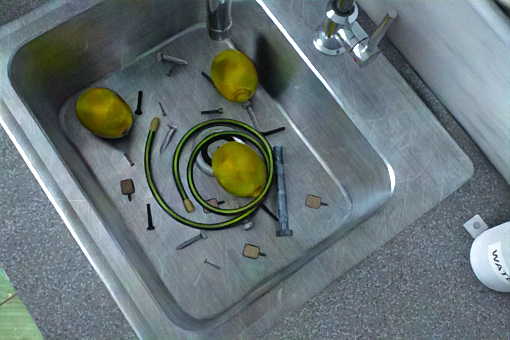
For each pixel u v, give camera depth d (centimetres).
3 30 74.6
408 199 72.3
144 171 88.5
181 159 89.5
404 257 70.4
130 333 65.6
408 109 75.8
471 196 73.3
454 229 71.9
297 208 88.7
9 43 74.3
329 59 77.0
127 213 86.5
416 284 69.6
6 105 71.9
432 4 66.9
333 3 72.7
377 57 77.5
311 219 88.3
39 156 70.4
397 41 77.8
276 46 82.1
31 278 66.5
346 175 86.6
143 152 89.4
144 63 93.6
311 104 83.0
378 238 70.4
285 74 84.9
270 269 85.7
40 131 71.3
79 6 76.5
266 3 78.7
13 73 74.6
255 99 93.3
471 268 70.7
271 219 87.9
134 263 70.0
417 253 70.7
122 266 67.4
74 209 68.9
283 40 79.1
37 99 81.8
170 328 65.8
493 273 66.1
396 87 76.6
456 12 64.1
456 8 63.7
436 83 75.6
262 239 86.9
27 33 74.9
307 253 85.9
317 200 88.8
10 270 66.6
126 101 91.5
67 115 90.1
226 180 83.2
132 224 86.1
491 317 69.1
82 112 83.7
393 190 72.5
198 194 87.0
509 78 62.9
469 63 67.3
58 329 65.1
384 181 75.6
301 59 77.7
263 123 92.2
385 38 78.9
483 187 73.8
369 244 70.2
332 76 76.4
